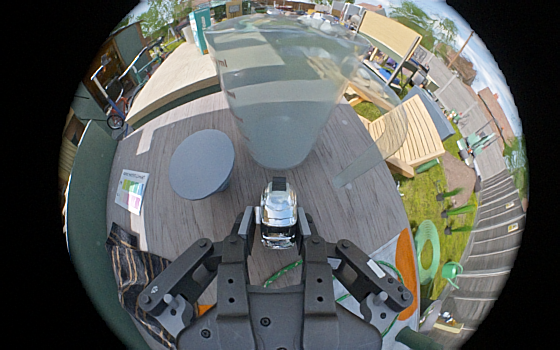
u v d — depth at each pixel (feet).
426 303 1.757
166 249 0.389
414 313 0.368
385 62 8.627
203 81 0.782
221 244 0.239
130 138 0.517
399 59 4.117
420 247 3.376
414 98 2.106
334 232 0.515
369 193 0.592
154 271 0.323
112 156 0.424
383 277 0.166
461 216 4.249
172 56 1.016
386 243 0.517
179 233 0.426
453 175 4.669
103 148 0.312
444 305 1.801
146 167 0.484
